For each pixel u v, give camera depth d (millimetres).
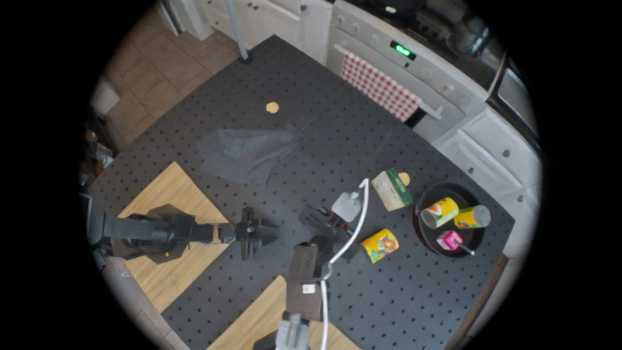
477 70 698
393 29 754
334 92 894
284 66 936
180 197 714
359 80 983
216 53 1881
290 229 706
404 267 673
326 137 822
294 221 714
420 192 759
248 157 782
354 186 760
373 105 878
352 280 658
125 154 779
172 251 646
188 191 722
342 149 807
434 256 685
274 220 714
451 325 608
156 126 832
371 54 897
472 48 741
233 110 853
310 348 575
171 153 785
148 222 396
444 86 748
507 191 913
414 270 670
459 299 637
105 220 324
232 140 763
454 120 837
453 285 653
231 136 800
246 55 919
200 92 881
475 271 667
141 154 781
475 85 680
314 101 876
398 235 707
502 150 777
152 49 1916
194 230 475
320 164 794
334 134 828
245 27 1480
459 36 761
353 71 970
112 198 718
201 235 487
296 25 1112
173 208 692
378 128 842
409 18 777
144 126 1611
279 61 949
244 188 748
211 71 1805
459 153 976
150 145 794
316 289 298
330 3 876
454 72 702
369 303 635
